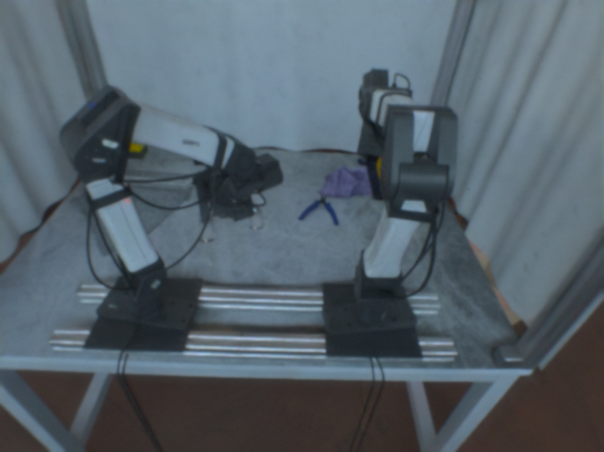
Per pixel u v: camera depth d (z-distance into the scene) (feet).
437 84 4.210
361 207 3.946
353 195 4.090
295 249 3.373
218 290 2.771
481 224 3.452
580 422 5.018
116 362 2.435
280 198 3.986
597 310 6.639
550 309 2.240
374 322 2.508
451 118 1.630
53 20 3.462
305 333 2.682
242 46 4.072
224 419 4.807
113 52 4.085
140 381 5.130
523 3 2.924
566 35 2.393
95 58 3.957
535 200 2.729
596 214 2.188
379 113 2.106
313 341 2.490
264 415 4.880
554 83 2.531
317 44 4.086
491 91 3.402
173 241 3.358
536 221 2.665
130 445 4.486
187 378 5.211
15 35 3.026
